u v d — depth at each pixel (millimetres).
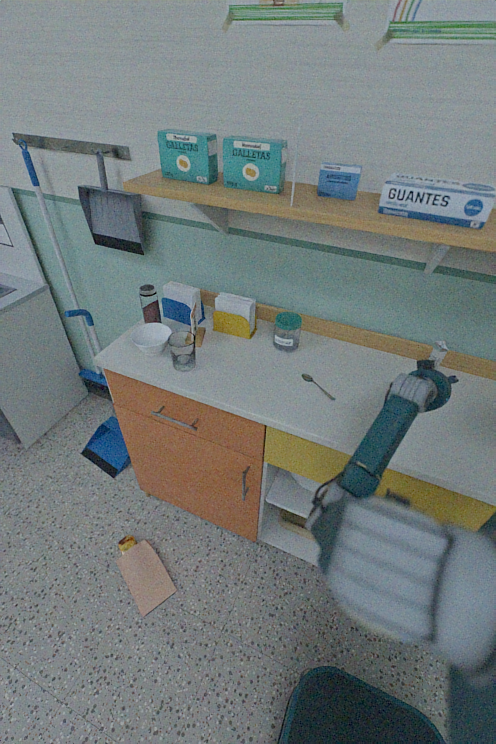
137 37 1009
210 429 1160
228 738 1158
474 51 764
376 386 1105
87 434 2068
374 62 838
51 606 1423
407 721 1008
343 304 1236
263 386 1094
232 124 1042
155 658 1307
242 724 1183
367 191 1002
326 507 615
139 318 1714
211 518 1571
